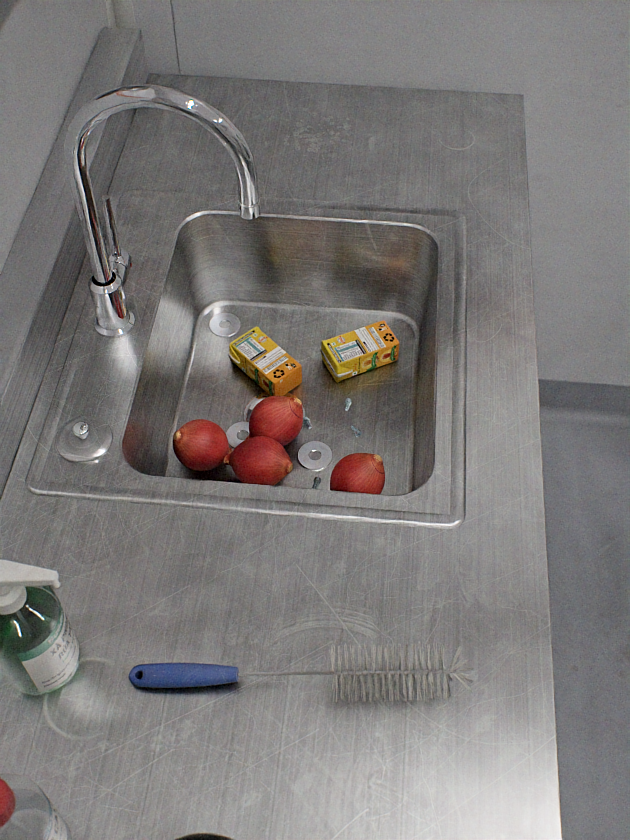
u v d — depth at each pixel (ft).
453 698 3.157
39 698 3.156
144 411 4.068
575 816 5.795
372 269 4.754
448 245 4.441
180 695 3.162
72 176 3.476
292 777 3.004
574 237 6.201
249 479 4.179
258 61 5.409
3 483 3.640
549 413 7.602
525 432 3.808
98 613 3.338
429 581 3.414
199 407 4.588
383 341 4.662
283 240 4.671
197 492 3.628
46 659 2.983
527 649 3.260
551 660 3.237
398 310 4.934
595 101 5.405
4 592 2.795
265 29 5.249
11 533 3.529
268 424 4.277
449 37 5.182
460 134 4.950
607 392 7.371
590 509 7.096
